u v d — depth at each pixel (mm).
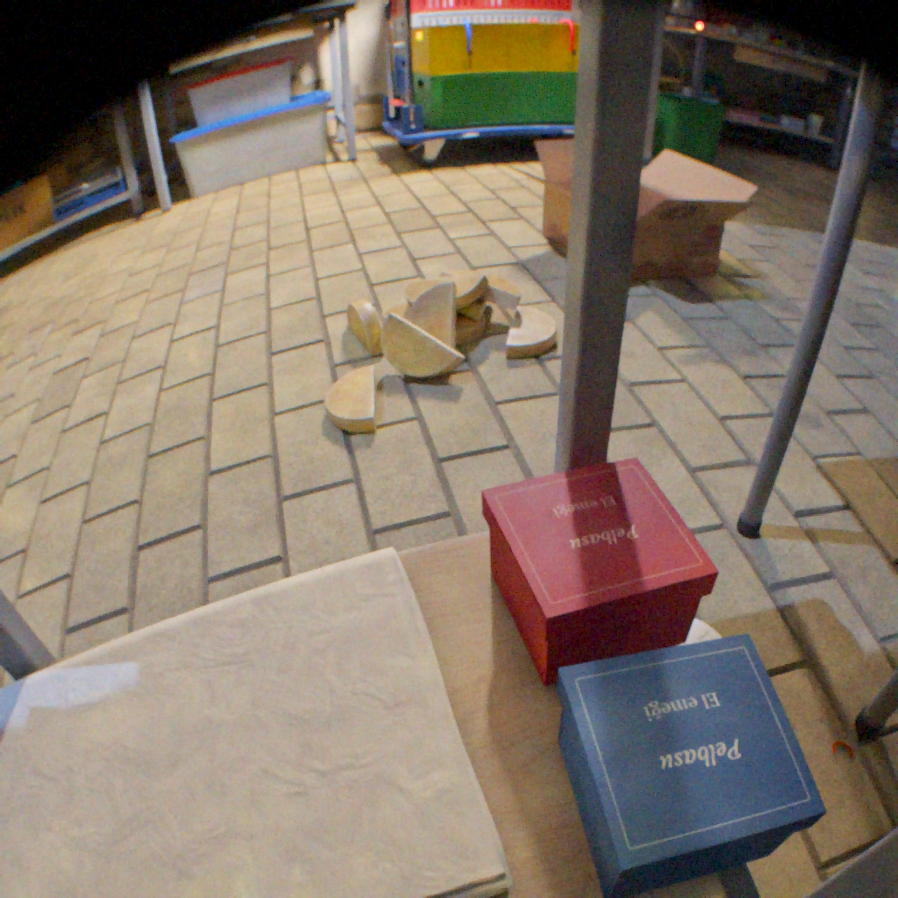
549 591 385
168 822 375
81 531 770
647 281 1091
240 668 426
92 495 798
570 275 340
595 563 396
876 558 751
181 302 1112
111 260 1353
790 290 1134
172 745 399
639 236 992
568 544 403
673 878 372
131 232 1507
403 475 792
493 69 1257
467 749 425
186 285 1162
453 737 405
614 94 217
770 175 1748
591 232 297
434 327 872
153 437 854
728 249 1228
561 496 423
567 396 416
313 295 1061
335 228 1265
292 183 1562
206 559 736
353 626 442
